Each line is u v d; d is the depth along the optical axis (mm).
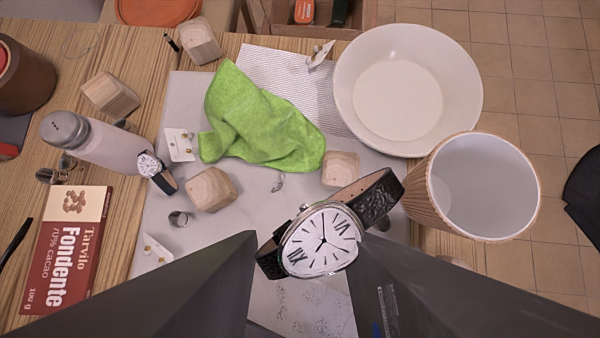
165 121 345
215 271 55
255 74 359
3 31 386
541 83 1176
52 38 381
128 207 318
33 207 320
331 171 280
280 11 653
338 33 544
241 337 78
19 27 387
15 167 333
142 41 377
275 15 596
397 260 60
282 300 273
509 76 1188
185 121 345
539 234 1017
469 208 277
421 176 223
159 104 352
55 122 228
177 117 346
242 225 311
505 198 236
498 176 243
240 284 78
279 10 640
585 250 1000
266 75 358
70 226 304
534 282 975
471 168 268
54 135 225
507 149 221
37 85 335
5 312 292
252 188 322
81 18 962
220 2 742
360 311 79
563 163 1085
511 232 203
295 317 269
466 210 280
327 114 343
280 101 335
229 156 326
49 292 287
